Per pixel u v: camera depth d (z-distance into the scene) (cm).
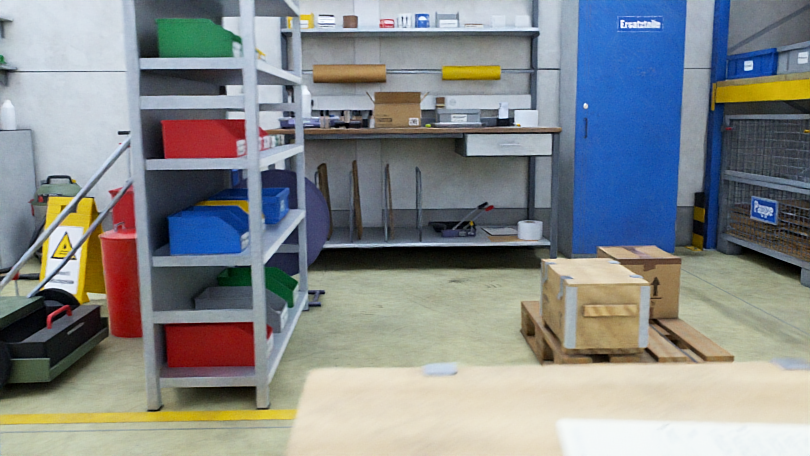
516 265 479.6
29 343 259.7
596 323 250.9
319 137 446.4
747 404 82.9
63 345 275.0
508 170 532.0
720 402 83.5
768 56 451.3
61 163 522.2
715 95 513.0
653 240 491.6
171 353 257.0
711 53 523.3
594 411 81.2
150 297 239.0
